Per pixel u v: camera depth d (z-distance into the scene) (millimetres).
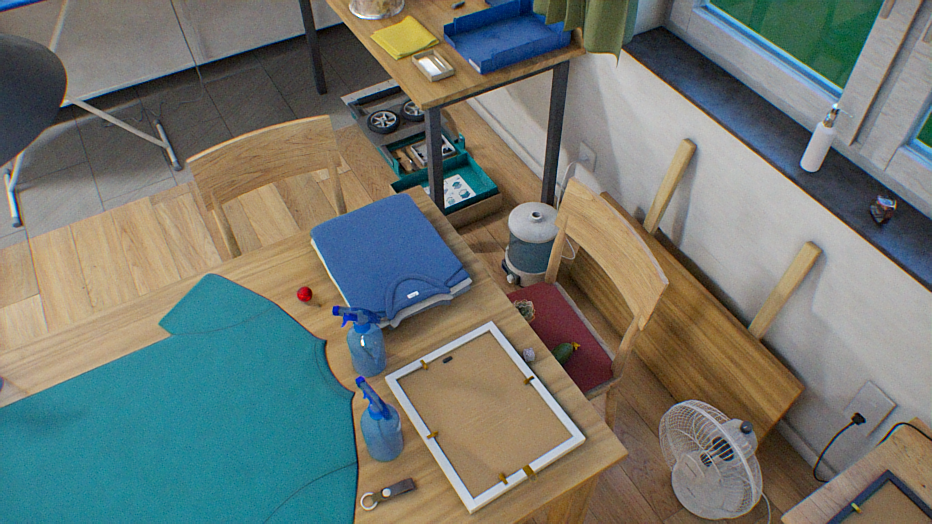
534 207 2499
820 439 2098
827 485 1547
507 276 2578
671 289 2218
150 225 2823
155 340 1563
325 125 1993
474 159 3098
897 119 1621
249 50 3654
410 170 3049
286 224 2831
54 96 749
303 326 1590
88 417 1431
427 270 1638
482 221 2850
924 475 1562
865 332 1786
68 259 2702
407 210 1755
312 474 1357
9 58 741
